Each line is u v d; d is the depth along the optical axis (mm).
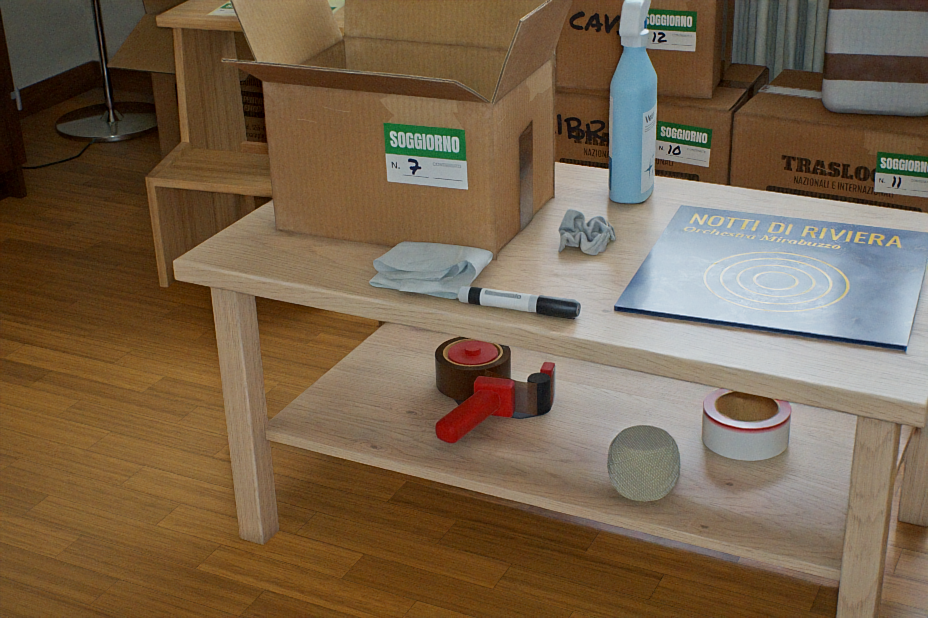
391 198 1735
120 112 3611
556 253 1732
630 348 1504
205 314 2579
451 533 1939
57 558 1913
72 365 2415
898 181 2495
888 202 2521
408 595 1819
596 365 2013
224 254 1759
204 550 1920
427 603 1803
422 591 1825
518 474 1763
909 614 1756
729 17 2760
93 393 2324
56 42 3719
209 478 2082
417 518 1974
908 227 1773
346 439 1850
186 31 2647
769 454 1776
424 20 1863
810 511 1673
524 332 1554
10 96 3020
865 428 1451
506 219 1736
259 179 2561
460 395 1922
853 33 2476
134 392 2323
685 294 1603
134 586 1853
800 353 1482
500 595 1813
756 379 1449
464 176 1682
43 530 1974
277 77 1689
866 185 2528
